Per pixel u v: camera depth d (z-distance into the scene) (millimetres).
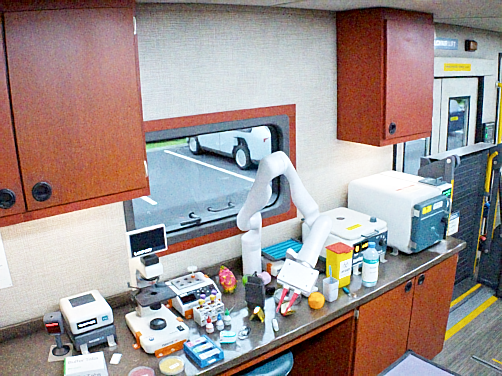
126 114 1432
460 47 3095
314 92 2333
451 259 2428
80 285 1797
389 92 2180
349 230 2146
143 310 1721
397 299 2165
